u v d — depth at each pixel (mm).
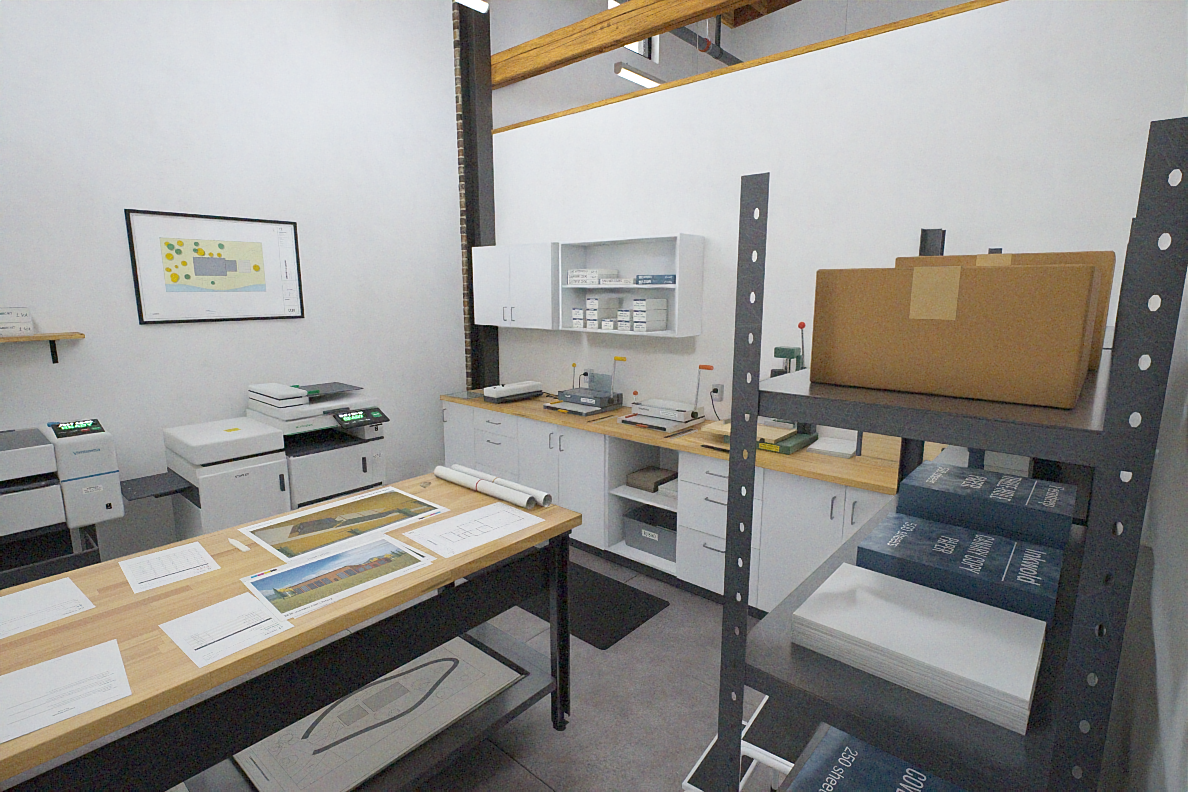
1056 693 750
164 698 1279
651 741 2336
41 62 3024
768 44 7570
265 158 3851
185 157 3527
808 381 808
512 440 4250
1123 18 2369
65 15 3071
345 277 4339
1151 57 2332
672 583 3549
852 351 756
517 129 4685
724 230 3630
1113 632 541
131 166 3343
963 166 2784
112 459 2918
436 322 4967
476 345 5229
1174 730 668
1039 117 2579
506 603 2124
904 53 2881
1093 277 596
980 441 594
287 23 3857
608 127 4101
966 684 714
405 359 4788
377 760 1907
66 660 1378
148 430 3546
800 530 2893
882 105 2973
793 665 806
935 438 621
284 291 4022
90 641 1454
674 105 3742
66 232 3170
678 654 2888
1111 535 533
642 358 4171
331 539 2039
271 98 3837
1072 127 2513
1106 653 547
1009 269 638
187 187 3552
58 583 1738
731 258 3623
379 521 2195
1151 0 2311
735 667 823
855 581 945
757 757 1683
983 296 656
